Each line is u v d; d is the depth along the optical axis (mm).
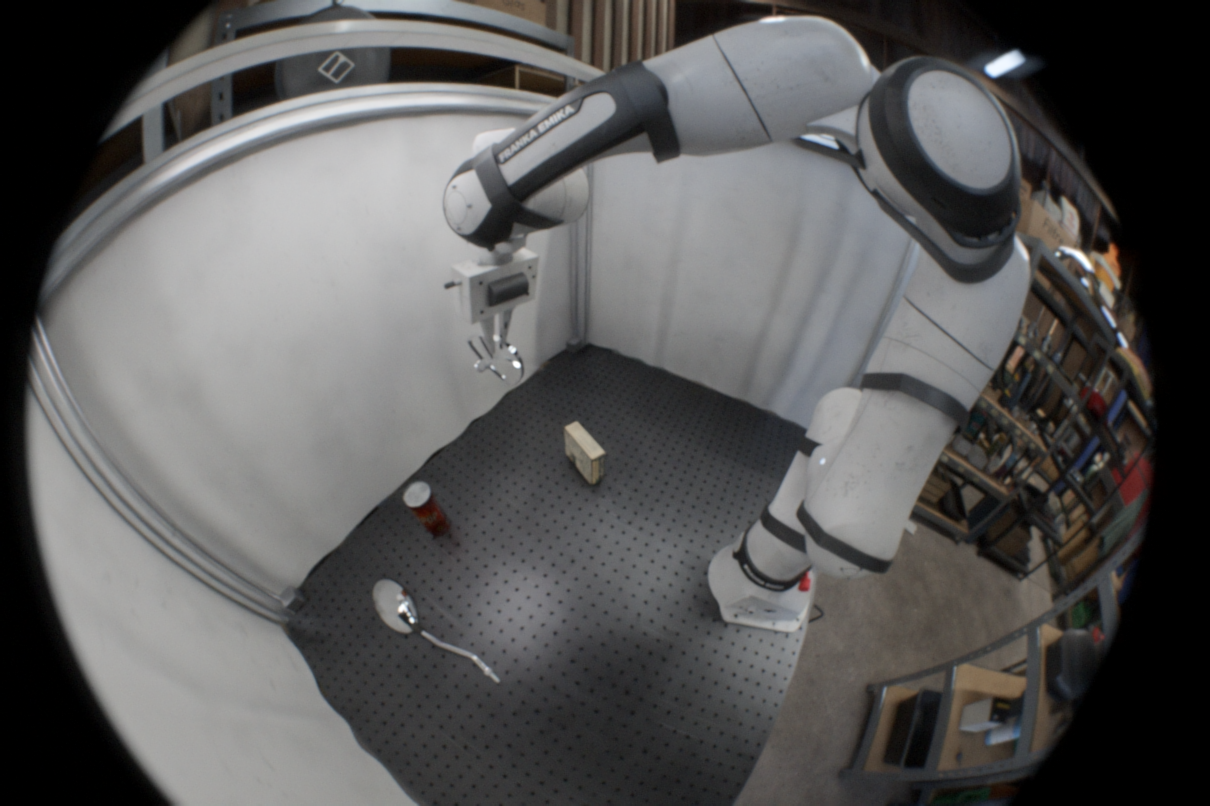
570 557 554
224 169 120
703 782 257
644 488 668
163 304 122
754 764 265
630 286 870
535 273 493
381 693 333
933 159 56
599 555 559
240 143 107
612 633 457
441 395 664
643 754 304
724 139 169
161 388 151
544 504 635
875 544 184
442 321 594
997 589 758
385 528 565
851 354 617
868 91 78
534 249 730
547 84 803
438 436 710
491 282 434
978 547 1046
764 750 661
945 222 82
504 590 502
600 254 853
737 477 688
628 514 622
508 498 641
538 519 609
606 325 1010
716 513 622
